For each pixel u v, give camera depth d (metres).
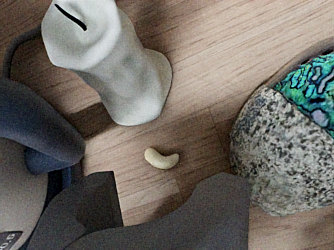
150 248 0.161
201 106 0.314
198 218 0.175
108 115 0.335
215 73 0.311
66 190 0.215
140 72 0.264
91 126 0.339
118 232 0.173
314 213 0.296
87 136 0.341
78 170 0.333
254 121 0.272
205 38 0.312
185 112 0.318
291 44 0.295
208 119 0.313
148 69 0.272
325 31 0.289
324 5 0.289
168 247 0.161
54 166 0.274
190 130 0.317
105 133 0.336
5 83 0.167
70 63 0.221
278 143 0.263
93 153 0.340
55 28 0.223
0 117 0.166
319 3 0.289
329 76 0.257
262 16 0.300
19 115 0.172
